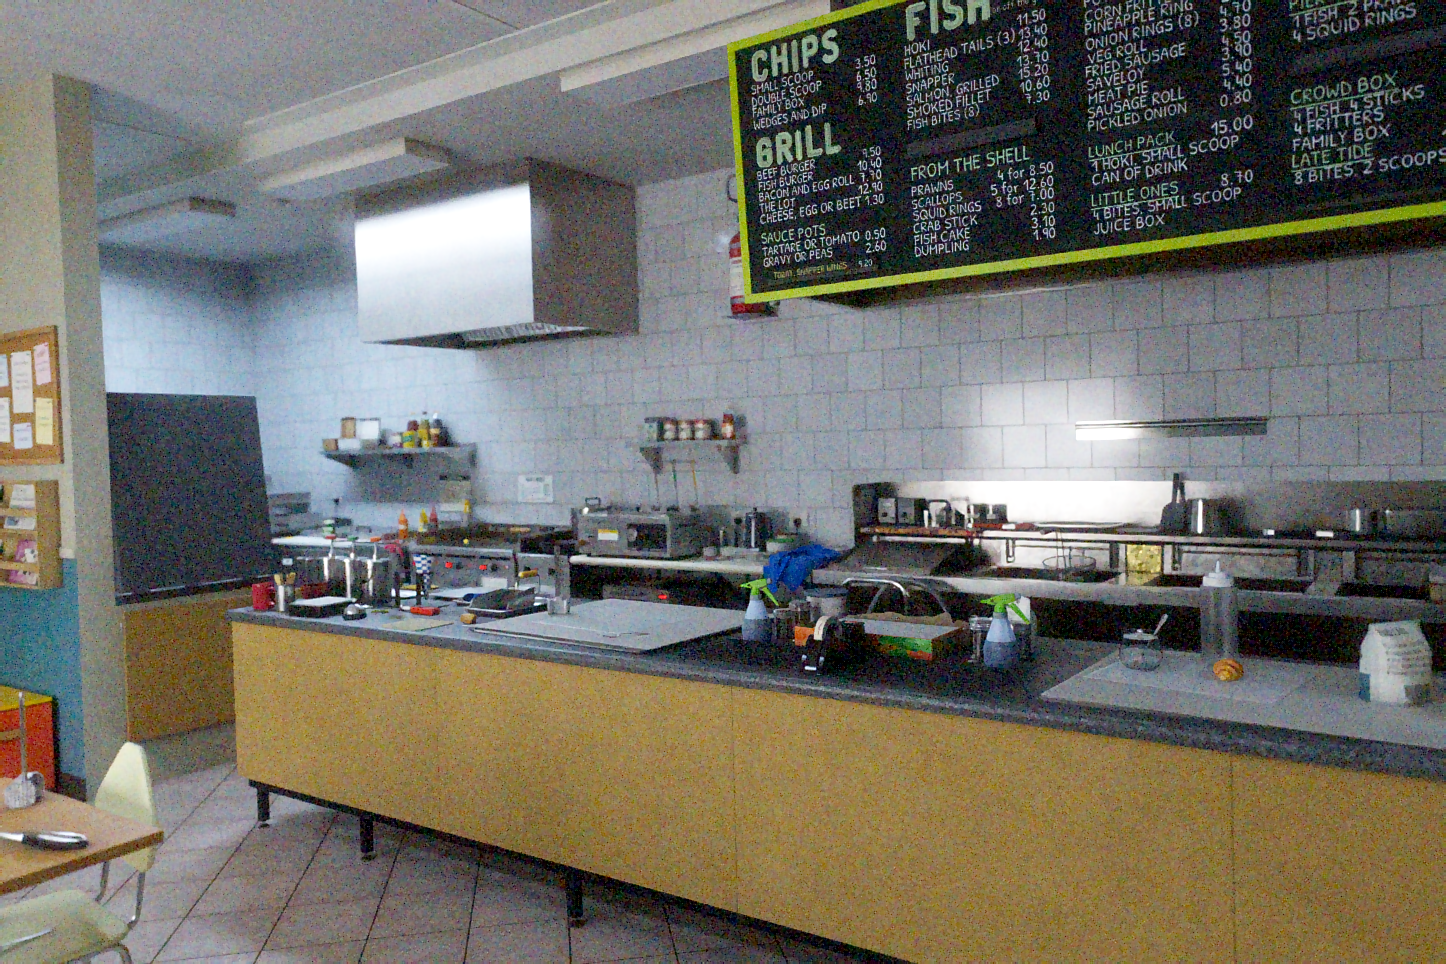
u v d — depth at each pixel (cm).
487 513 700.0
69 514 459.5
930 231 327.0
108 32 409.7
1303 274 426.8
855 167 338.8
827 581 469.3
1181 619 387.5
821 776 268.2
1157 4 284.5
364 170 537.7
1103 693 243.3
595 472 644.8
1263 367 436.1
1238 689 244.1
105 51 428.6
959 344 509.6
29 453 475.6
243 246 766.5
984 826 244.1
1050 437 486.5
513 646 326.2
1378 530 414.4
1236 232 278.8
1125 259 459.9
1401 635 230.0
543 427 667.9
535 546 609.9
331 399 789.6
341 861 384.2
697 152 548.2
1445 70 251.6
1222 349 444.4
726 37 379.7
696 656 300.6
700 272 594.3
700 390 597.6
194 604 494.5
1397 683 226.9
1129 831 225.8
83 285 460.3
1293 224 271.4
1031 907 238.7
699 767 290.1
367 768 372.9
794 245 354.5
